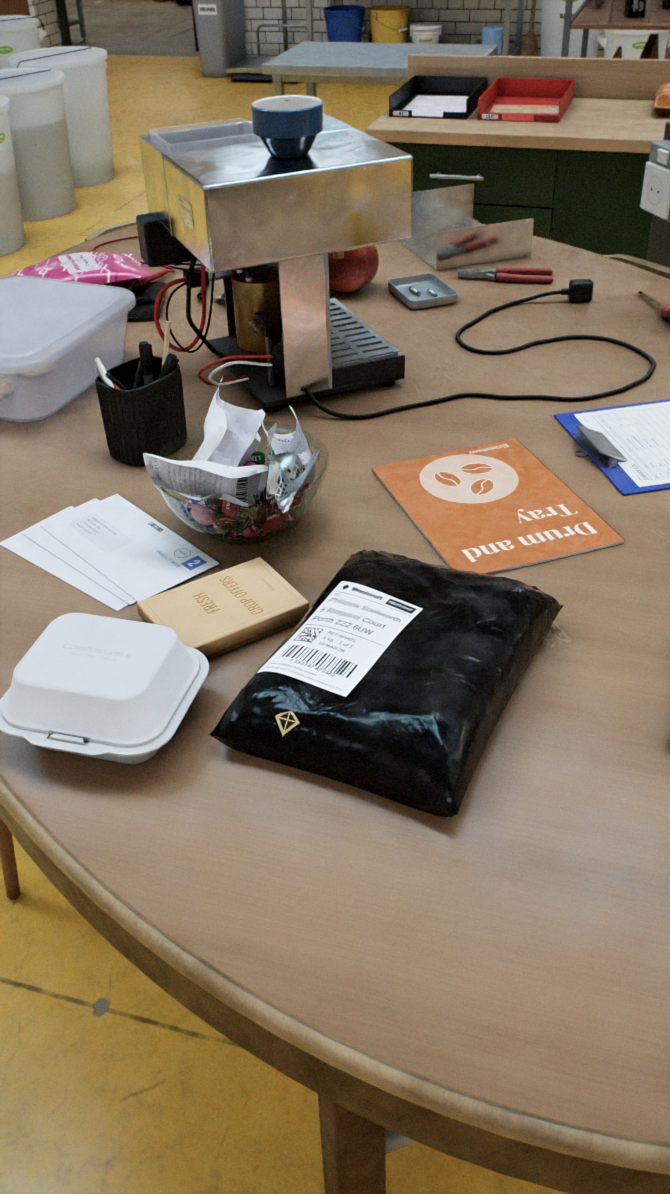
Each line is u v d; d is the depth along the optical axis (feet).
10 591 4.001
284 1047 2.632
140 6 40.163
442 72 12.145
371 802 3.090
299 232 4.597
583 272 6.521
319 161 4.581
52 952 6.601
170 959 2.714
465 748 3.026
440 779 2.957
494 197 11.121
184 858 2.946
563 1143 2.304
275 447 4.277
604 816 3.018
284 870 2.901
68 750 3.116
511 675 3.336
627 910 2.760
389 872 2.884
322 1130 4.703
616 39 23.630
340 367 5.149
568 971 2.621
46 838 3.024
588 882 2.835
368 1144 4.535
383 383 5.307
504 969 2.632
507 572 3.995
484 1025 2.512
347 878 2.872
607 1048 2.456
